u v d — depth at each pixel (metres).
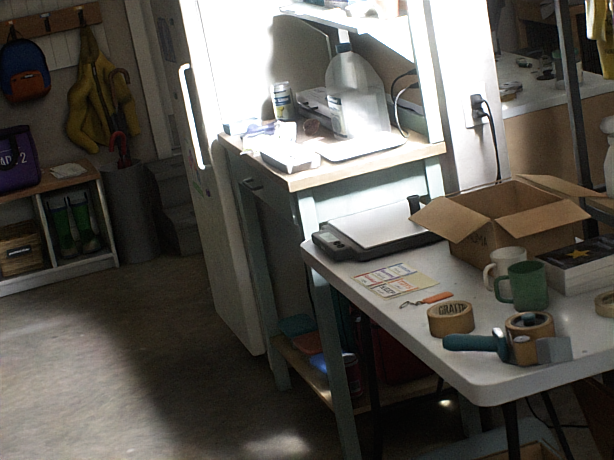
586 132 4.099
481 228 3.131
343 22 3.784
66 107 6.493
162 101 6.721
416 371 3.977
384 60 4.472
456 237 3.059
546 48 7.178
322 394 4.026
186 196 6.504
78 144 6.487
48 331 5.640
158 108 6.609
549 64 4.277
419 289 3.140
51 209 6.358
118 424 4.593
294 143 3.933
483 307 2.964
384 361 3.955
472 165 3.806
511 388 2.591
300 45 4.475
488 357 2.701
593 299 2.893
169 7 4.510
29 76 6.226
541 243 3.109
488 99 3.778
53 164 6.532
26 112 6.442
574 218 3.022
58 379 5.094
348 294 3.286
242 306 4.618
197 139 4.472
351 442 3.904
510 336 2.664
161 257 6.359
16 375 5.215
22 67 6.239
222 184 4.497
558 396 4.191
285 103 4.352
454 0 3.685
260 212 4.558
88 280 6.220
